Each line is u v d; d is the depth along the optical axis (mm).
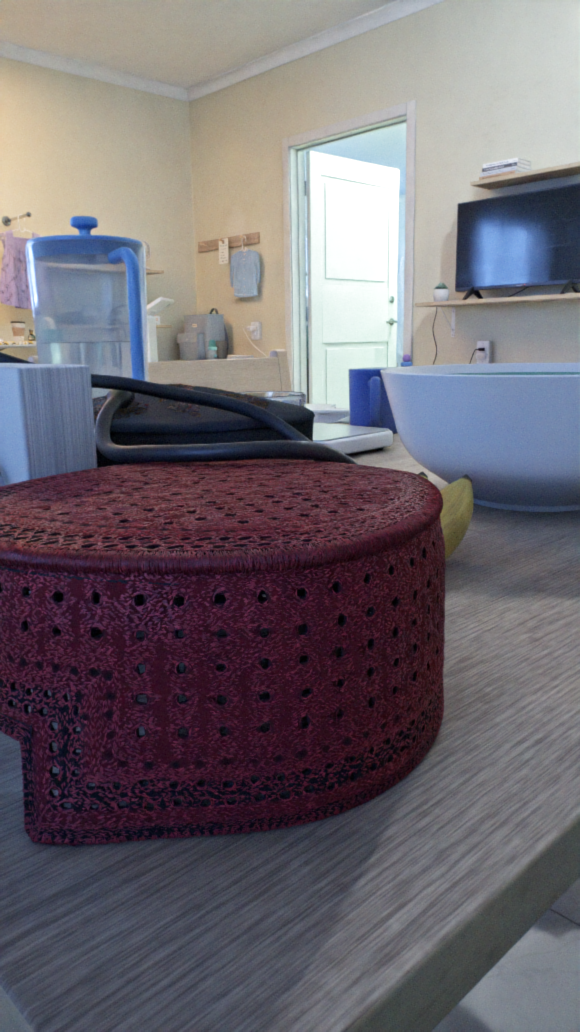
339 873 201
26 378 343
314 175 4868
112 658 207
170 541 214
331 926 183
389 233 5443
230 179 5198
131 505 255
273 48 4591
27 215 4404
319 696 214
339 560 211
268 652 206
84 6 3973
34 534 225
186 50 4596
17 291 4500
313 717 215
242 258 5183
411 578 232
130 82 5033
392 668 229
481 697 297
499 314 3910
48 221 4809
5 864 207
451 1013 1013
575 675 315
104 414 416
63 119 4780
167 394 439
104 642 207
